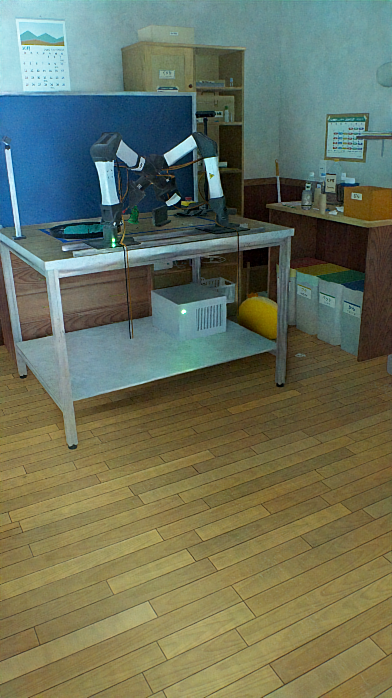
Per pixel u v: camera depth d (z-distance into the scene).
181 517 2.107
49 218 3.139
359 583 1.779
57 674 1.493
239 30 3.924
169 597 1.744
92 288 3.564
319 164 4.015
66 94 2.953
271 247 4.035
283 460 2.453
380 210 3.161
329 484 2.281
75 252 2.280
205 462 2.450
